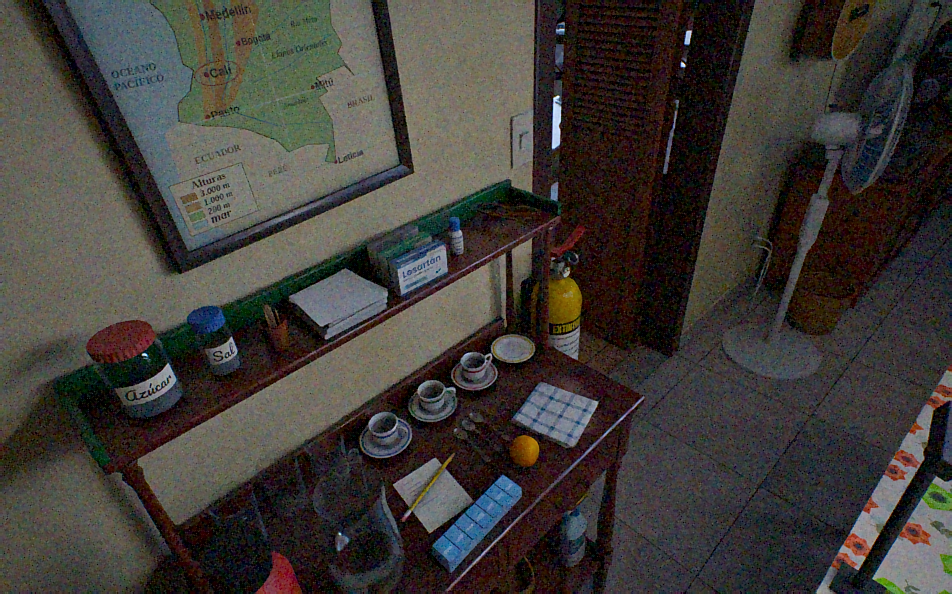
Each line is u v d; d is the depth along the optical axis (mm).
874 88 1866
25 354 730
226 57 745
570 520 1447
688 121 1976
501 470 1077
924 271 2934
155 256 789
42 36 629
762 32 1877
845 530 1798
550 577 1511
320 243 968
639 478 1985
